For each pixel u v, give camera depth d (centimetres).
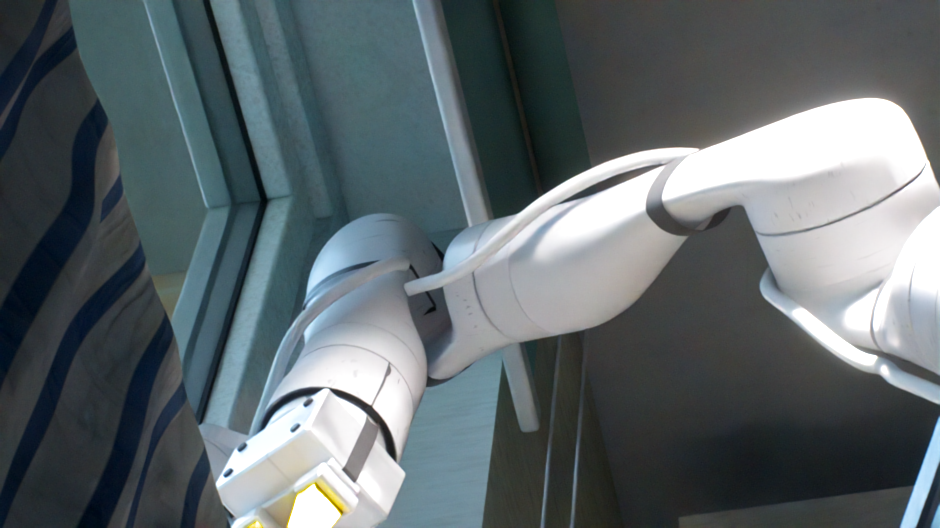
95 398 78.0
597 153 226.7
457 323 149.2
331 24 204.9
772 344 234.6
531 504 196.4
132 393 79.3
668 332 234.8
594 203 142.5
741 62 221.6
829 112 133.5
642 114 224.6
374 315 147.1
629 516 244.6
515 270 145.0
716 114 224.1
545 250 143.7
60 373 76.8
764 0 218.7
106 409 78.0
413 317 152.6
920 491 62.5
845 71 221.3
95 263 79.7
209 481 85.6
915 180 131.5
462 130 175.7
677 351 235.7
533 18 204.5
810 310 133.1
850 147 129.9
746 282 231.8
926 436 238.2
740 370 236.2
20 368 66.7
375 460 137.2
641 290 143.9
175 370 83.3
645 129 225.2
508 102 204.3
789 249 132.2
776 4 218.8
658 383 237.4
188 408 84.8
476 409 188.4
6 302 68.0
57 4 76.1
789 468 240.8
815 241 131.1
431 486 181.0
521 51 206.1
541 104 208.0
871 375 235.5
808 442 239.3
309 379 140.1
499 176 191.9
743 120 224.2
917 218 131.3
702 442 240.1
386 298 148.2
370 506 135.0
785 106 223.3
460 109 175.1
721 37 220.6
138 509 79.4
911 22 218.8
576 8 220.3
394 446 140.0
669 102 223.8
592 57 222.3
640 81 223.1
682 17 220.0
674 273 231.8
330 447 134.4
